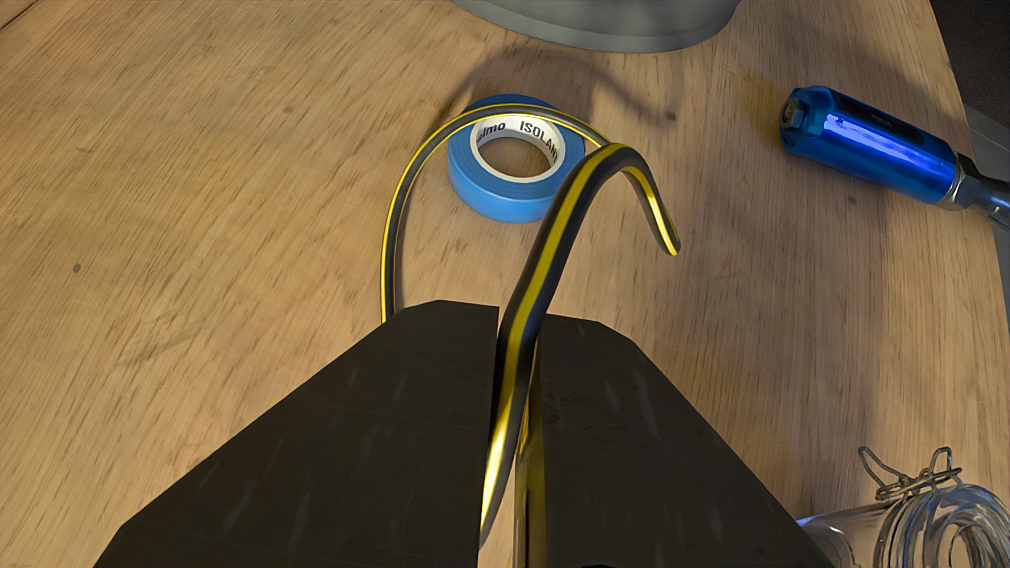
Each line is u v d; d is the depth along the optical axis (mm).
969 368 278
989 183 303
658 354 253
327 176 265
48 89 265
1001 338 292
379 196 265
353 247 252
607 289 262
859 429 251
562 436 69
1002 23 2391
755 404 249
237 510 50
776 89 343
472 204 265
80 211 238
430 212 265
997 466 254
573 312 255
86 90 268
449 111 292
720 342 260
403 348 82
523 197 253
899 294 290
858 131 283
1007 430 265
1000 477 251
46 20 287
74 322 216
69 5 295
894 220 314
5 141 247
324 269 246
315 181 263
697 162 303
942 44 433
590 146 295
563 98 307
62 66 273
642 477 64
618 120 306
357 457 61
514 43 320
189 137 264
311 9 313
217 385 218
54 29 285
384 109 287
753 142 317
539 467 68
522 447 88
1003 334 294
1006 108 2018
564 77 314
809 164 318
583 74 317
